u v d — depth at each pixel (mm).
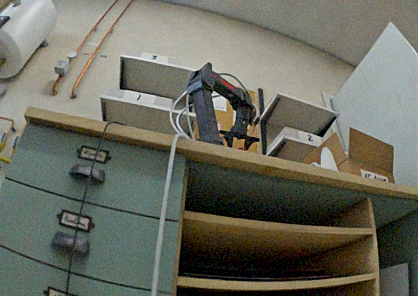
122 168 515
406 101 1175
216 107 1593
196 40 1934
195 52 1846
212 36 2025
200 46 1903
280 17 2252
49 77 1368
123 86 1451
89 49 1582
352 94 1738
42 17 1210
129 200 485
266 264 1053
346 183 661
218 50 1937
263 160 603
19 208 395
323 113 1545
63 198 442
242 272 760
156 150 560
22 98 1232
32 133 483
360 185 670
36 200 418
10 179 418
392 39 1285
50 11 1273
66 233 410
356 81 1697
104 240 429
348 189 694
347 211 779
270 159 611
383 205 764
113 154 524
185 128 1260
